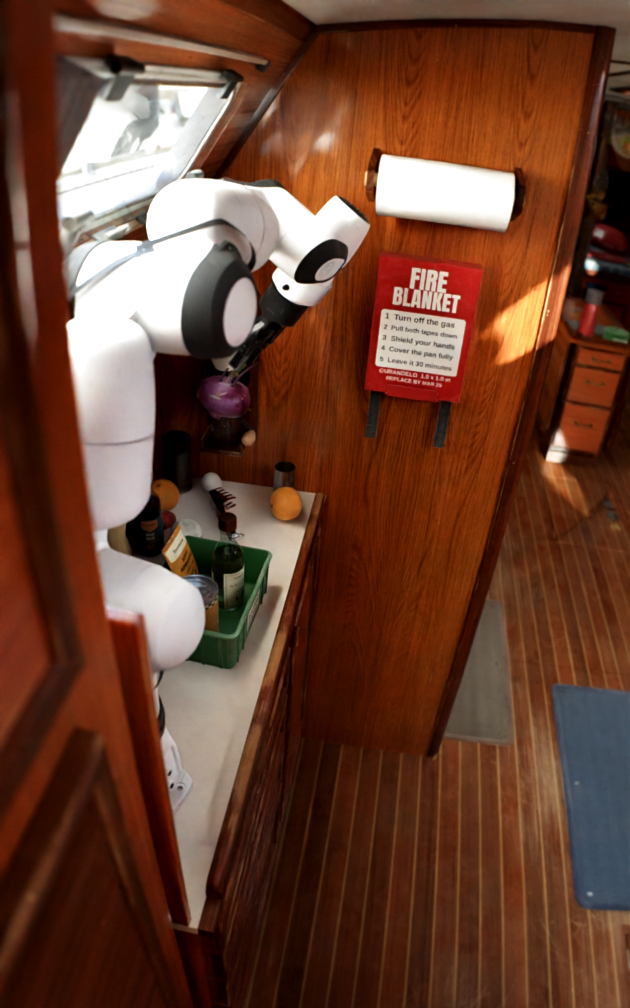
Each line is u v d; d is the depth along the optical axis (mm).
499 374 1323
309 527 1368
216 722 1003
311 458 1500
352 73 1040
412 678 1846
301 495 1536
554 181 1094
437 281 1189
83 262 636
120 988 462
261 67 883
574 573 2857
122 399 593
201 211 646
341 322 1313
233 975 1069
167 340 635
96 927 404
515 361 1302
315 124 1101
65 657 308
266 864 1452
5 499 247
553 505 3305
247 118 1079
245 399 1220
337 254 962
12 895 285
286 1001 1400
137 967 513
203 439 1396
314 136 1114
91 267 632
